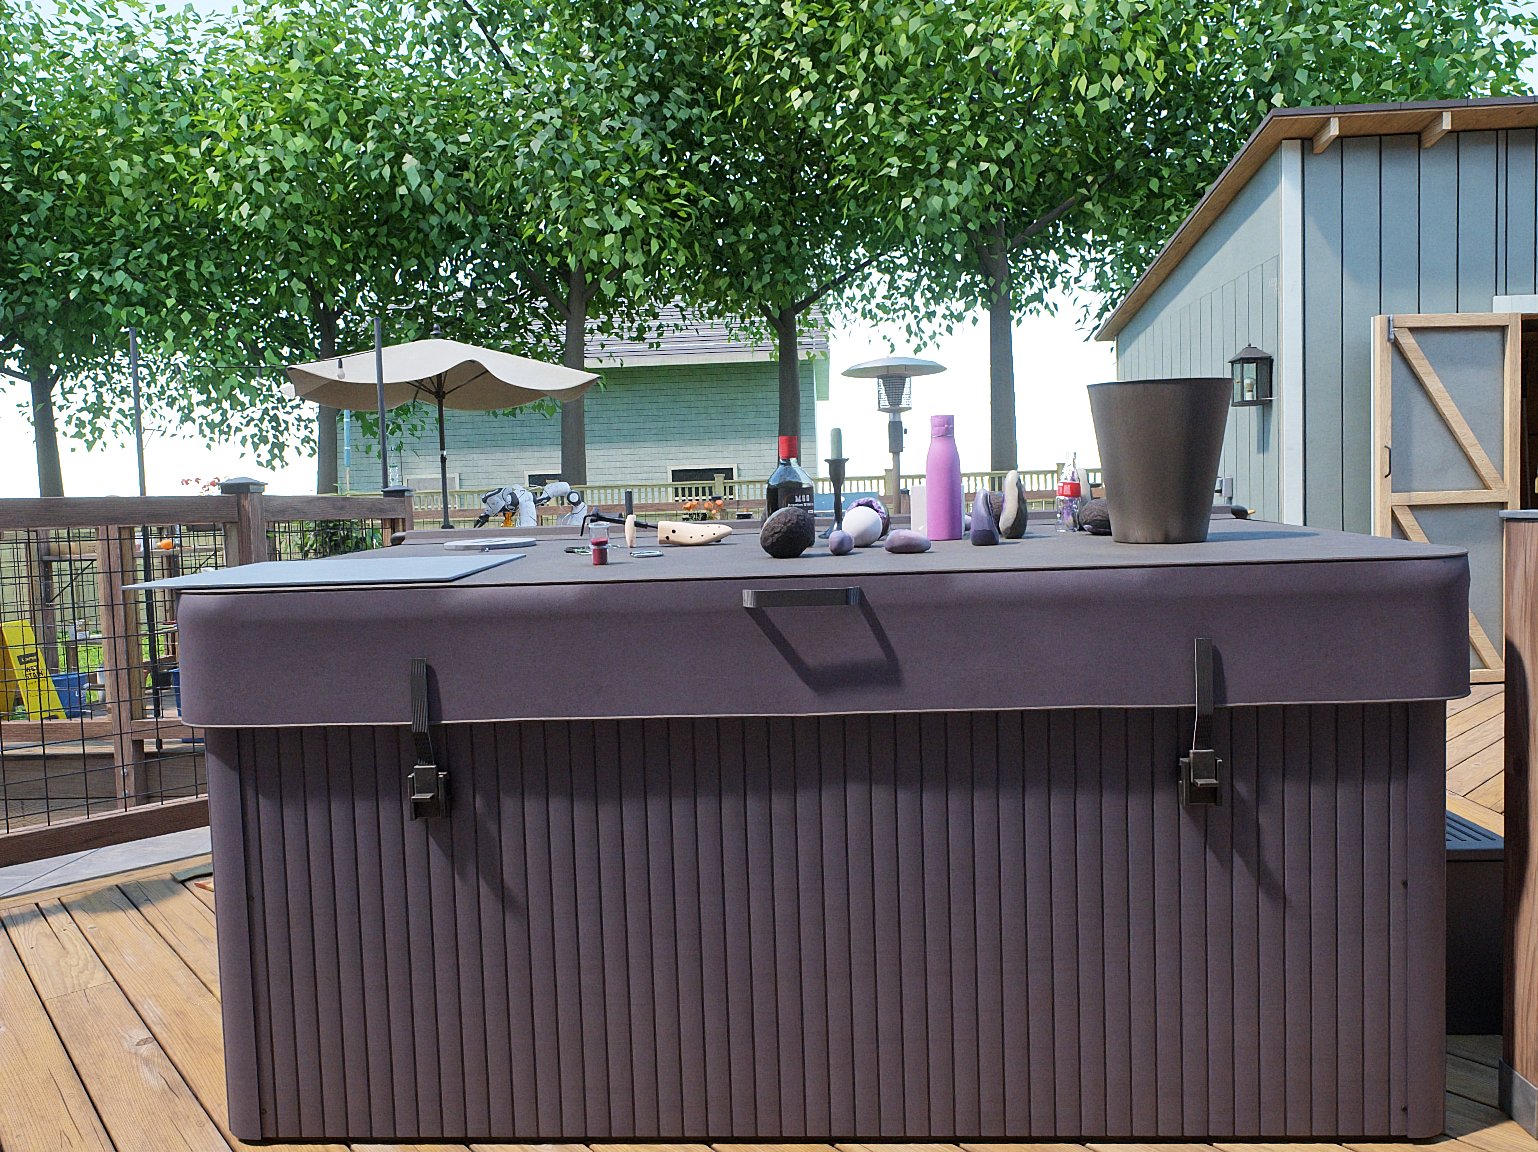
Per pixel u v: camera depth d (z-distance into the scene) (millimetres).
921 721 1716
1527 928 1724
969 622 1669
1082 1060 1733
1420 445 5614
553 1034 1776
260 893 1788
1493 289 5676
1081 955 1723
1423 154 5656
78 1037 2226
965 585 1665
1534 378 8795
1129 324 8638
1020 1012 1734
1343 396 5748
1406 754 1679
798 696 1694
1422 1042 1700
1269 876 1701
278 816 1779
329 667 1727
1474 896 2036
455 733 1756
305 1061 1801
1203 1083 1725
